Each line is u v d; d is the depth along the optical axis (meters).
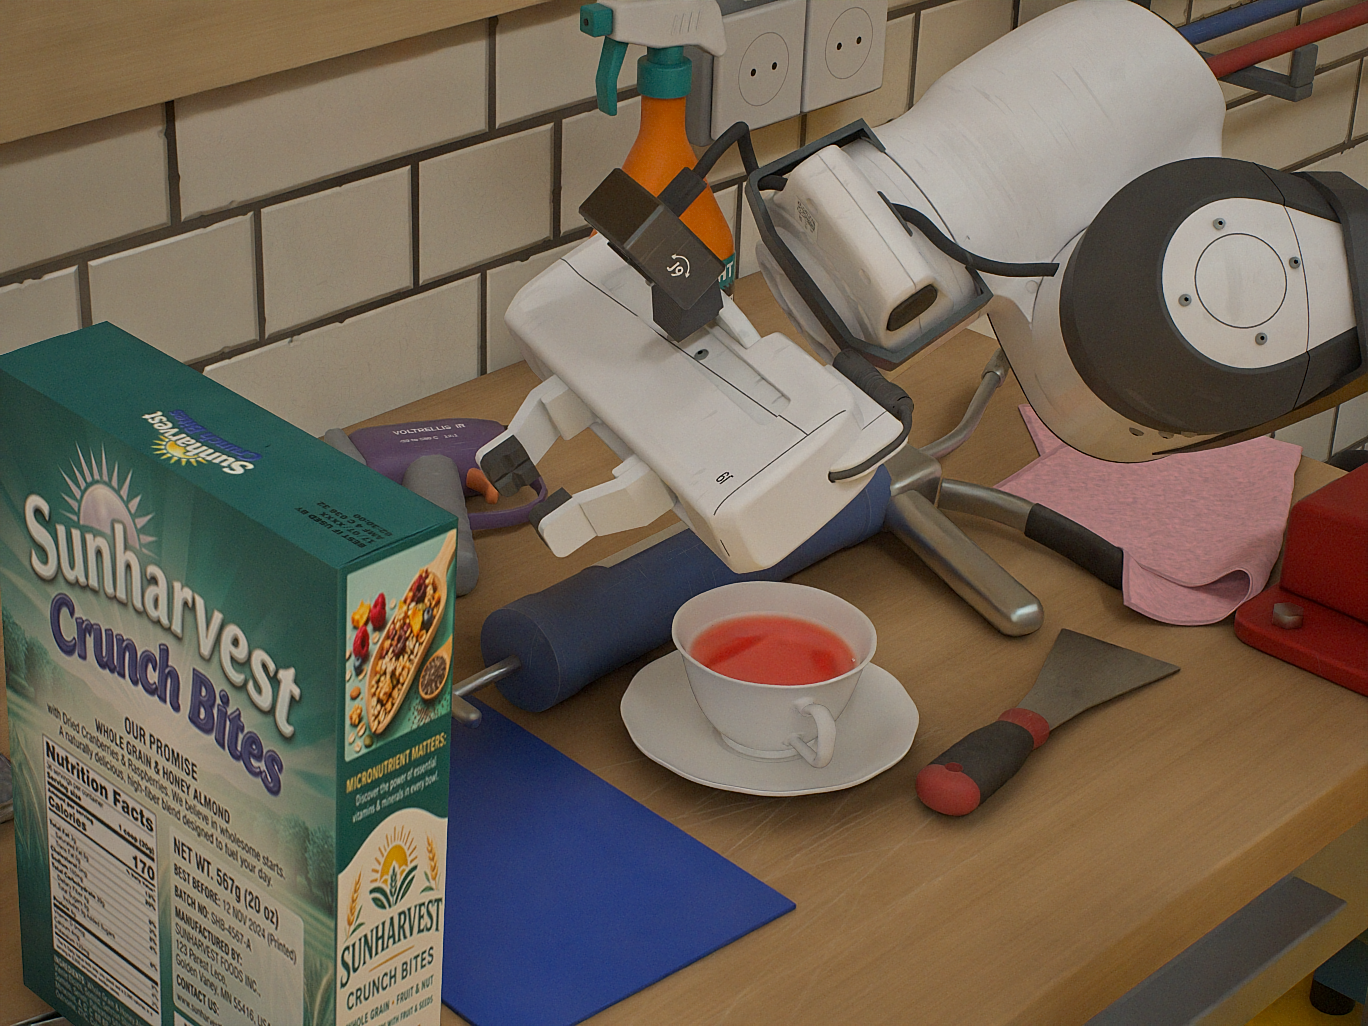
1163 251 0.959
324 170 1.613
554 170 1.760
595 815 1.303
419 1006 1.030
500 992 1.178
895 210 1.015
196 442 0.966
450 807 1.305
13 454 1.021
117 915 1.080
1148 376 0.968
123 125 1.493
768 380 1.018
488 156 1.711
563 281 1.117
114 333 1.039
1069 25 1.063
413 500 0.943
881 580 1.530
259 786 0.976
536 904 1.237
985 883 1.270
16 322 1.485
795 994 1.189
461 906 1.234
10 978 1.180
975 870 1.279
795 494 0.983
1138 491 1.635
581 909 1.235
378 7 1.575
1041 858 1.290
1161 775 1.358
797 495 0.984
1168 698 1.426
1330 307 0.969
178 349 1.577
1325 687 1.441
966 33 2.041
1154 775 1.358
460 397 1.727
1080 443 1.089
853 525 1.530
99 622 1.017
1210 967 1.393
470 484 1.584
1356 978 2.615
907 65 2.001
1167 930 1.270
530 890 1.247
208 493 0.938
